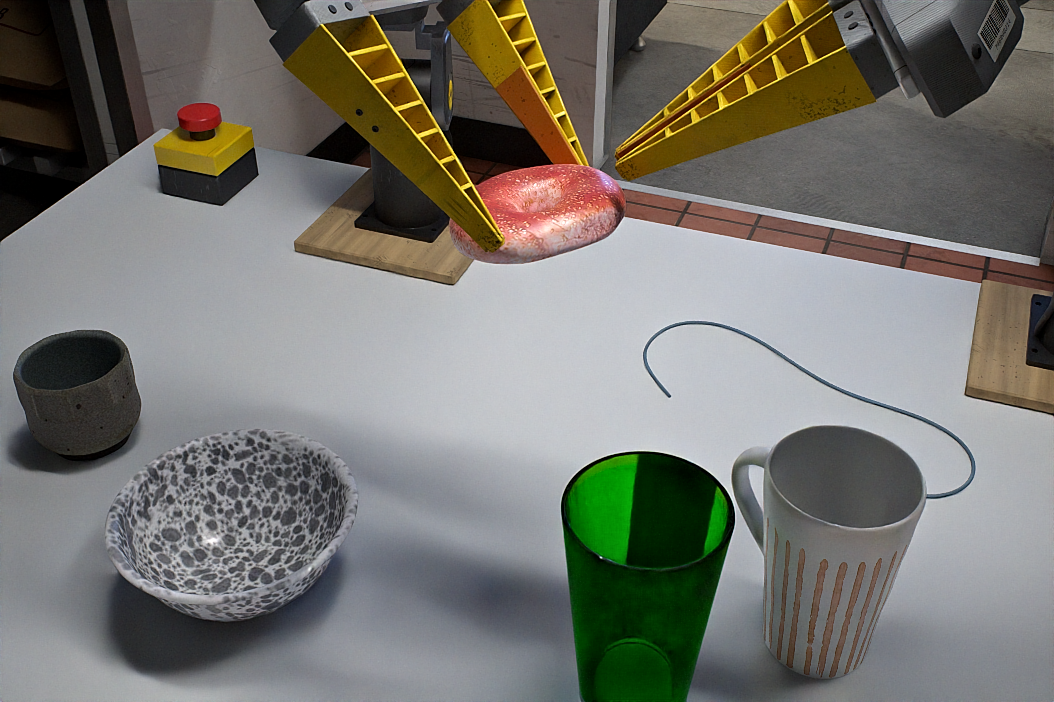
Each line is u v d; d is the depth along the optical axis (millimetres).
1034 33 3501
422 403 920
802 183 2782
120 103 2083
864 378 947
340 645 732
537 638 737
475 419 905
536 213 581
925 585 773
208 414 909
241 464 805
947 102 484
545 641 735
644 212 2673
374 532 809
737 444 883
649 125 594
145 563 751
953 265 2498
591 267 1077
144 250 1098
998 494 841
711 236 1121
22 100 2428
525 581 774
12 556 792
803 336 992
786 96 533
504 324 1005
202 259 1086
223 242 1110
